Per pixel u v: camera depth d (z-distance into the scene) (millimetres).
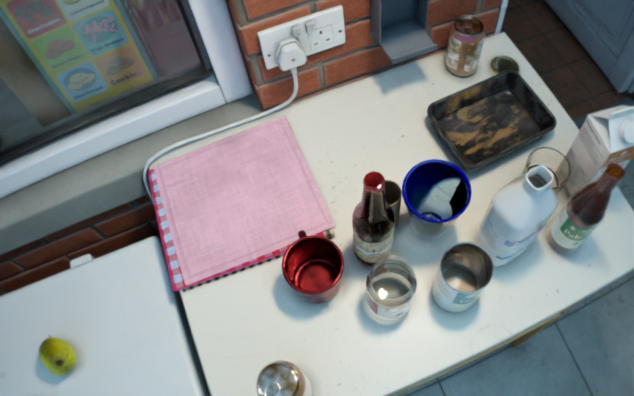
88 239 1091
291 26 798
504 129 904
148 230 1159
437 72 980
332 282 797
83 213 976
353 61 941
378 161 897
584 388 1473
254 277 816
